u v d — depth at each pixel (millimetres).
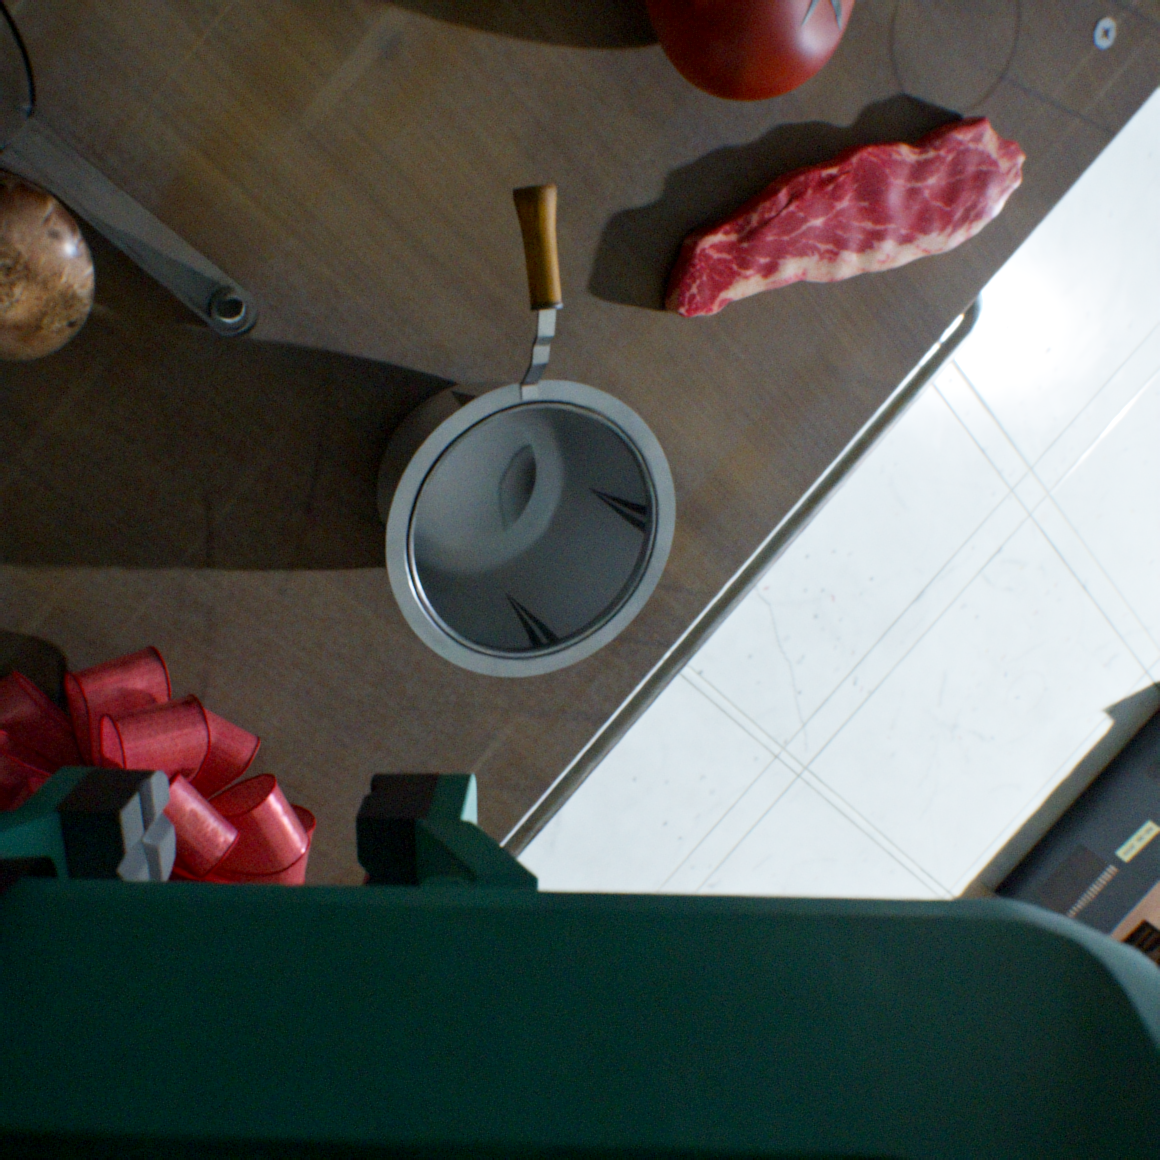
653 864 1632
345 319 350
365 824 153
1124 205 1498
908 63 387
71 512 341
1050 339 1537
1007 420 1563
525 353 376
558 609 368
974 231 412
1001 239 429
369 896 117
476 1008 99
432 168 342
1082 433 1624
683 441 411
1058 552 1697
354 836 423
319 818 414
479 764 431
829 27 320
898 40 383
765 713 1602
